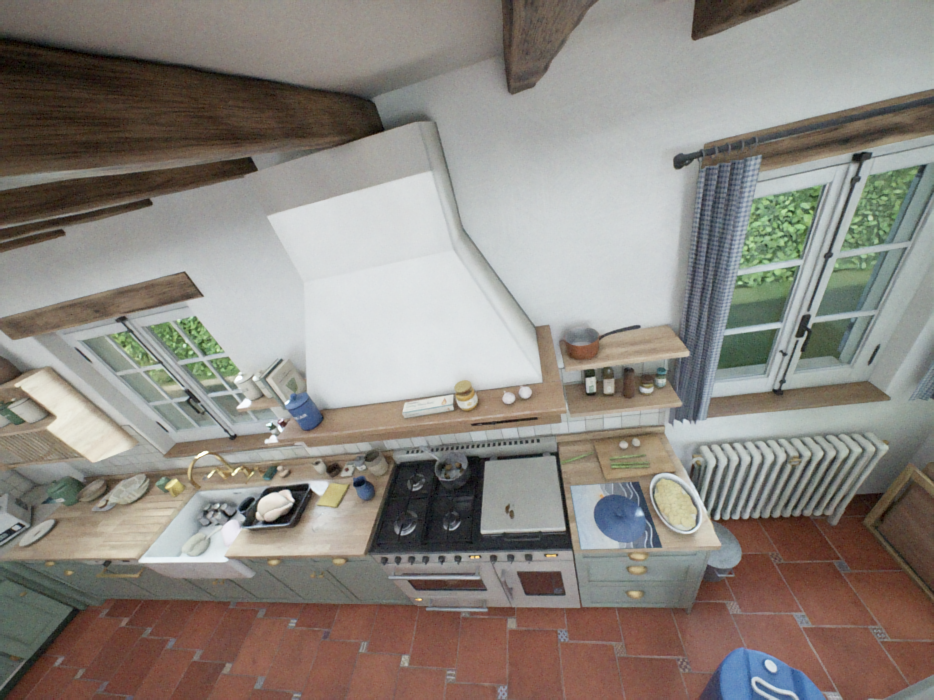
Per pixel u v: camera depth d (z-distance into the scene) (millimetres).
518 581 1824
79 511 2561
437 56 845
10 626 2435
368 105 1086
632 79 1054
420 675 1968
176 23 373
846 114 1053
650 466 1740
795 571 1948
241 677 2170
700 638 1814
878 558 1904
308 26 475
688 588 1713
